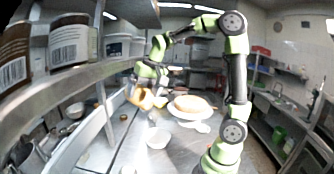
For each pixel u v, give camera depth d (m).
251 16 1.894
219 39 4.436
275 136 1.687
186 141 0.678
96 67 0.164
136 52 0.611
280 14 1.326
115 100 0.586
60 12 1.186
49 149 0.436
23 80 0.063
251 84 2.336
